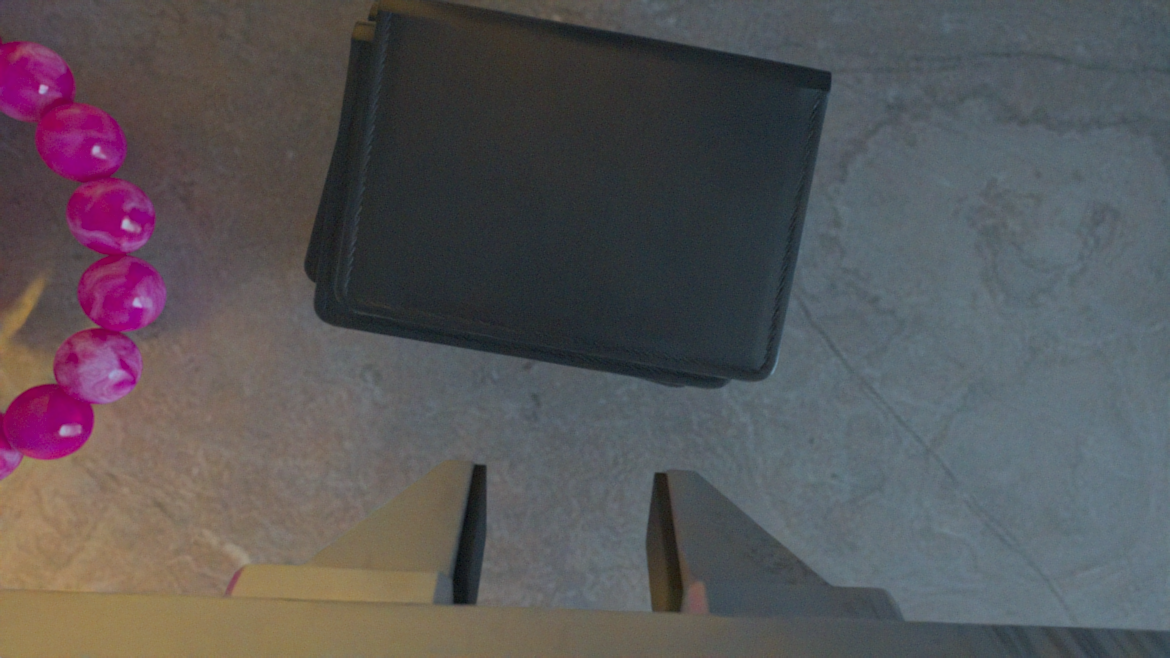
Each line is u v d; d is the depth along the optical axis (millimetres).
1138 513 244
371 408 242
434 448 243
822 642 74
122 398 242
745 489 244
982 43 236
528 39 197
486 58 197
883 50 236
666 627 74
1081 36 236
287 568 94
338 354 241
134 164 238
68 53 236
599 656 71
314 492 244
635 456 243
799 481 244
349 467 243
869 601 96
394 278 200
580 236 199
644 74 197
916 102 237
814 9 235
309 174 238
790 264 201
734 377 203
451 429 243
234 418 242
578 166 198
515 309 201
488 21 197
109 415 242
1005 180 238
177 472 243
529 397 242
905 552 245
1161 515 244
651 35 236
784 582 103
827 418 242
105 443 243
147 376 242
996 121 237
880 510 244
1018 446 243
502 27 197
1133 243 239
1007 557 245
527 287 200
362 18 235
